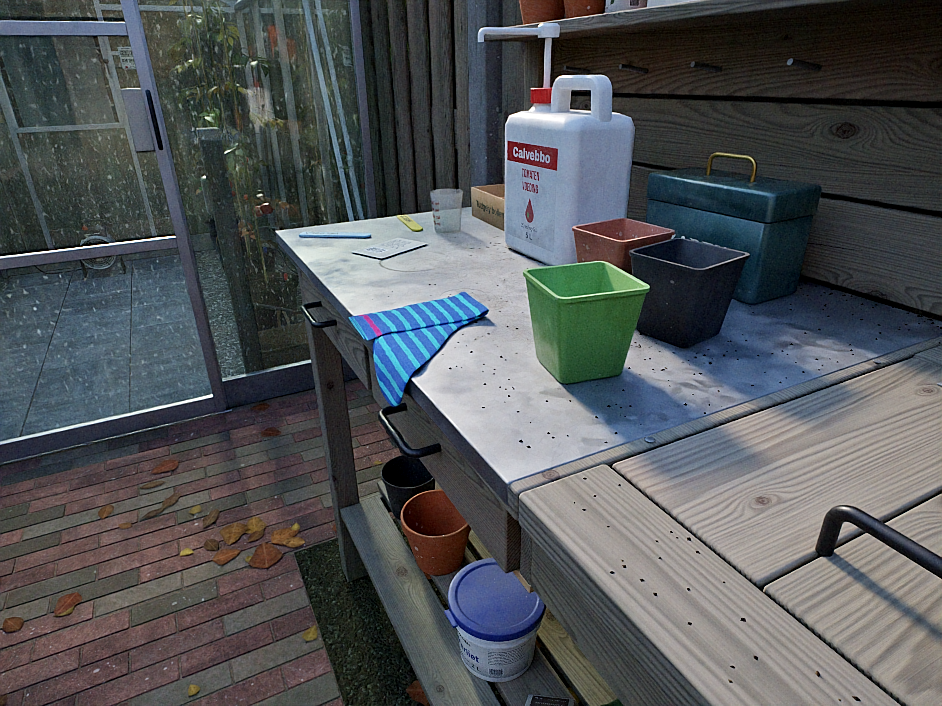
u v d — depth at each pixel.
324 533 1.697
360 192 2.940
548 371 0.603
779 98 0.899
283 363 2.614
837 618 0.329
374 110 2.483
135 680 1.294
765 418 0.516
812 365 0.603
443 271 0.913
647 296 0.655
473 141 1.724
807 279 0.920
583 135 0.813
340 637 1.384
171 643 1.377
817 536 0.386
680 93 0.970
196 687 1.273
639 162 1.086
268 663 1.325
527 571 0.541
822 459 0.461
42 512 1.804
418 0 1.906
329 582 1.535
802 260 0.775
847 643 0.314
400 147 2.310
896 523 0.395
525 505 0.423
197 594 1.506
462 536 1.179
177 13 4.058
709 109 0.926
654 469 0.454
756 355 0.627
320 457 2.037
